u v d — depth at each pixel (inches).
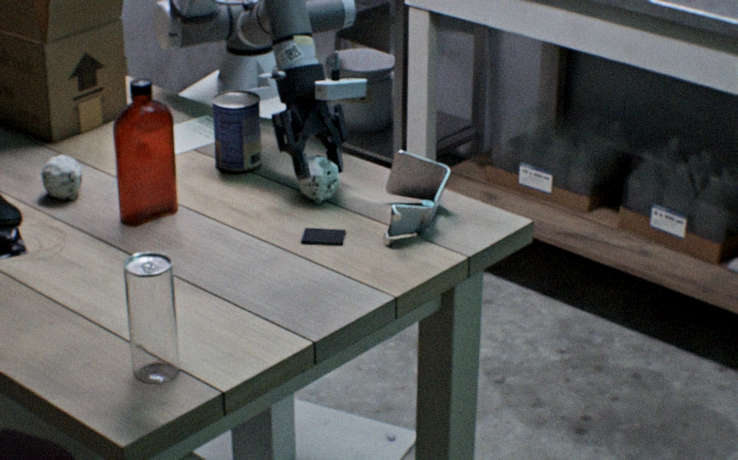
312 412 125.11
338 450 119.89
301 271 75.97
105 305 72.53
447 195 84.68
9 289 74.01
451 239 79.43
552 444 121.47
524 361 133.80
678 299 144.60
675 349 135.65
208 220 81.55
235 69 100.68
